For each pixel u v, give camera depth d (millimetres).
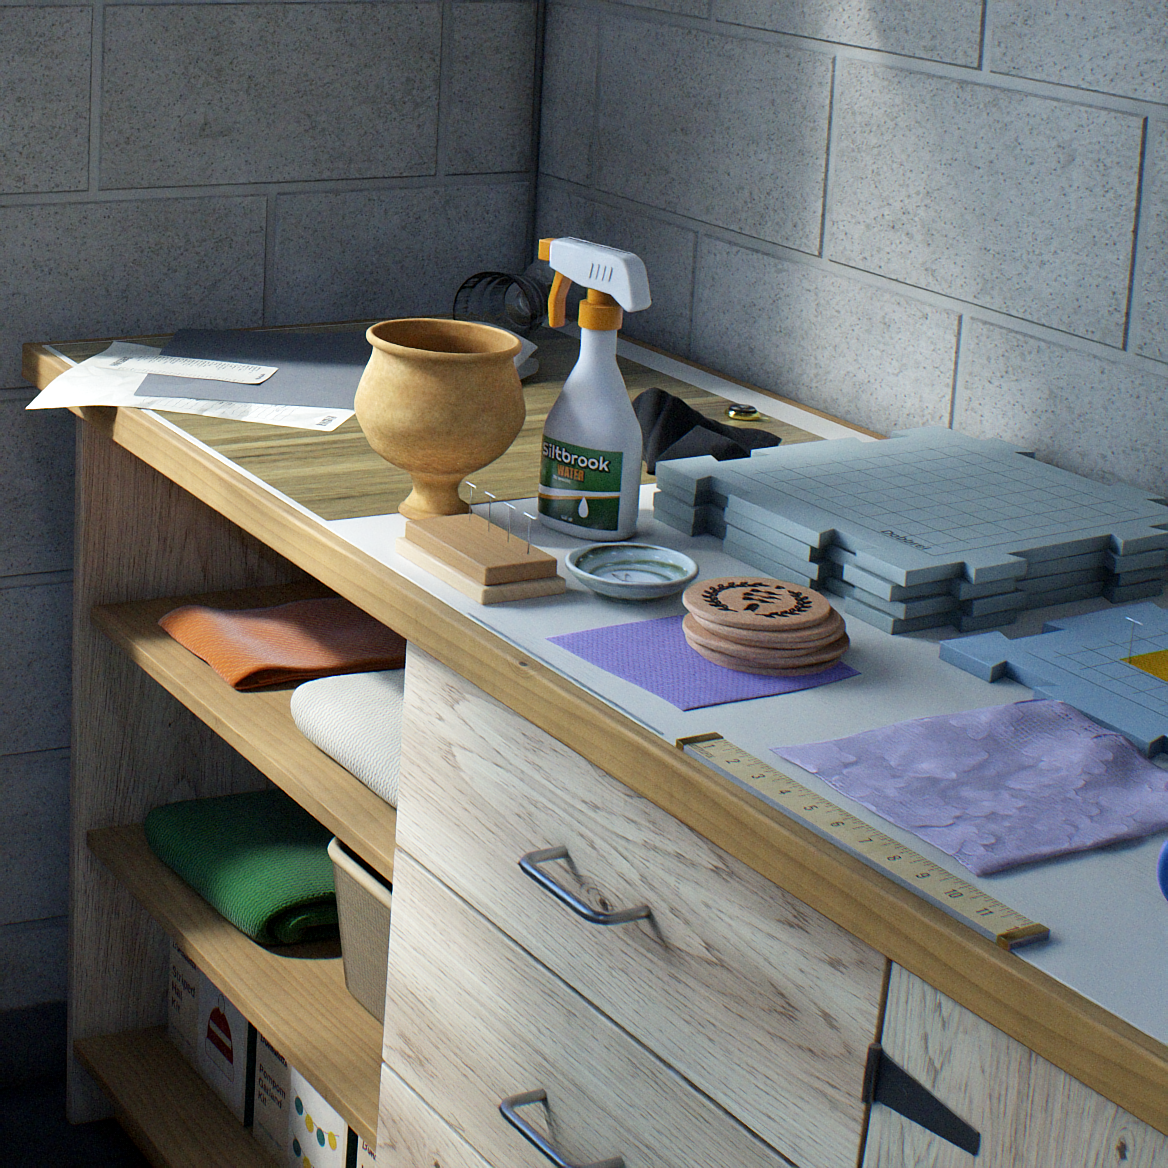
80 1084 2569
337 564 1827
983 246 2057
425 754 1772
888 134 2170
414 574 1768
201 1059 2483
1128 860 1277
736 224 2389
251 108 2577
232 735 2166
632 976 1523
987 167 2049
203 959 2248
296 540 1890
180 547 2512
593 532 1849
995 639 1606
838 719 1493
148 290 2561
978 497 1817
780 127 2318
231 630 2368
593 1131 1568
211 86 2554
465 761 1718
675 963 1478
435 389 1839
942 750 1432
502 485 1999
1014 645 1593
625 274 1821
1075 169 1949
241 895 2282
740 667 1575
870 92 2191
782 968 1376
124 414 2208
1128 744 1414
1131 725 1446
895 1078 1277
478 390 1842
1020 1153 1183
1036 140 1991
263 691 2257
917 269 2139
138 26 2509
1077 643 1595
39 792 2603
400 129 2654
